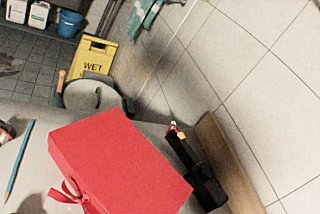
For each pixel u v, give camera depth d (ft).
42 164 0.884
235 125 1.602
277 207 1.136
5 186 0.699
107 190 0.823
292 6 1.266
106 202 0.777
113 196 0.817
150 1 2.794
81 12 6.631
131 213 0.801
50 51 5.894
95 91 2.756
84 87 2.713
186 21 2.488
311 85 1.103
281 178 1.168
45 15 5.092
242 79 1.617
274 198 1.172
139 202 0.865
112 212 0.757
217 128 1.676
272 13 1.420
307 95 1.119
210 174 1.298
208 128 1.766
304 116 1.117
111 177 0.885
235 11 1.782
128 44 4.256
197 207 1.242
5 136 0.793
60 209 0.783
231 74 1.730
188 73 2.269
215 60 1.932
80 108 2.397
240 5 1.733
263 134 1.363
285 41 1.303
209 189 1.241
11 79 4.219
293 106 1.196
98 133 1.033
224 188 1.478
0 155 0.774
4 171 0.738
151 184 0.982
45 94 4.598
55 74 5.312
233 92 1.680
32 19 5.033
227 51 1.810
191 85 2.188
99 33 7.549
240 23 1.711
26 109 1.042
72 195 0.796
